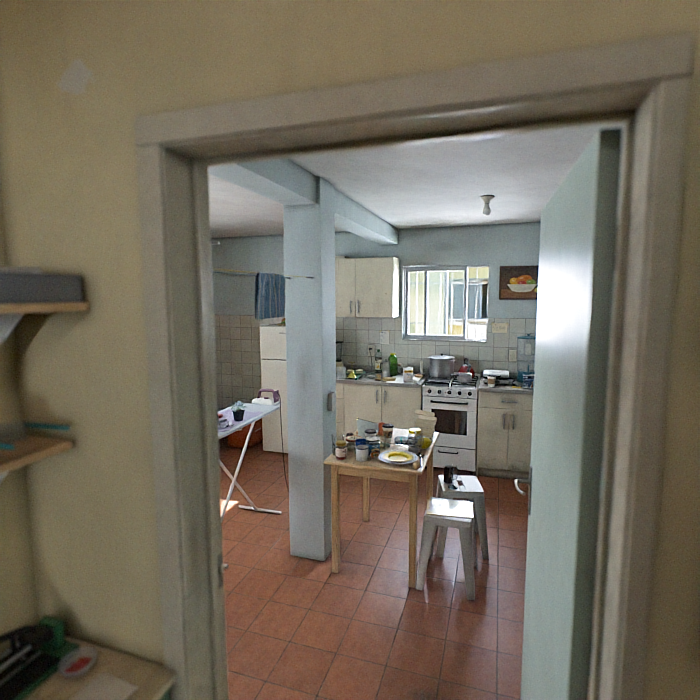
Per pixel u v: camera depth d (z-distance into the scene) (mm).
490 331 4746
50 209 1061
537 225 4503
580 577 939
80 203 1032
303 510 3008
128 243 1004
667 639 756
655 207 685
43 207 1067
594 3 690
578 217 1008
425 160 2415
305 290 2832
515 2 722
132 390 1045
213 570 1143
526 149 2237
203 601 1127
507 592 2688
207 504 1124
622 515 765
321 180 2742
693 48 659
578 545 933
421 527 3442
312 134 873
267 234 5334
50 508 1170
